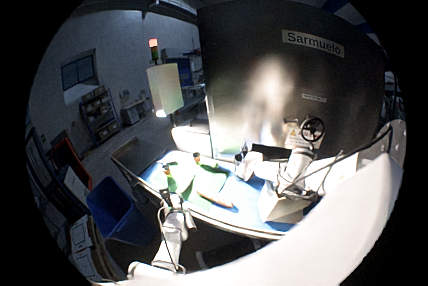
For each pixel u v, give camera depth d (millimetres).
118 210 1021
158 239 933
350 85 285
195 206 610
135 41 3452
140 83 4596
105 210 837
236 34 437
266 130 660
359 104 288
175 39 5641
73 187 751
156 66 745
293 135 598
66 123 1692
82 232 446
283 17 287
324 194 163
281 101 539
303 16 230
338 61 268
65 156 993
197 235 1016
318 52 310
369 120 266
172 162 920
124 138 3203
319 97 426
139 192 778
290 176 252
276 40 381
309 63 368
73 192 694
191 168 877
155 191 674
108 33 2025
